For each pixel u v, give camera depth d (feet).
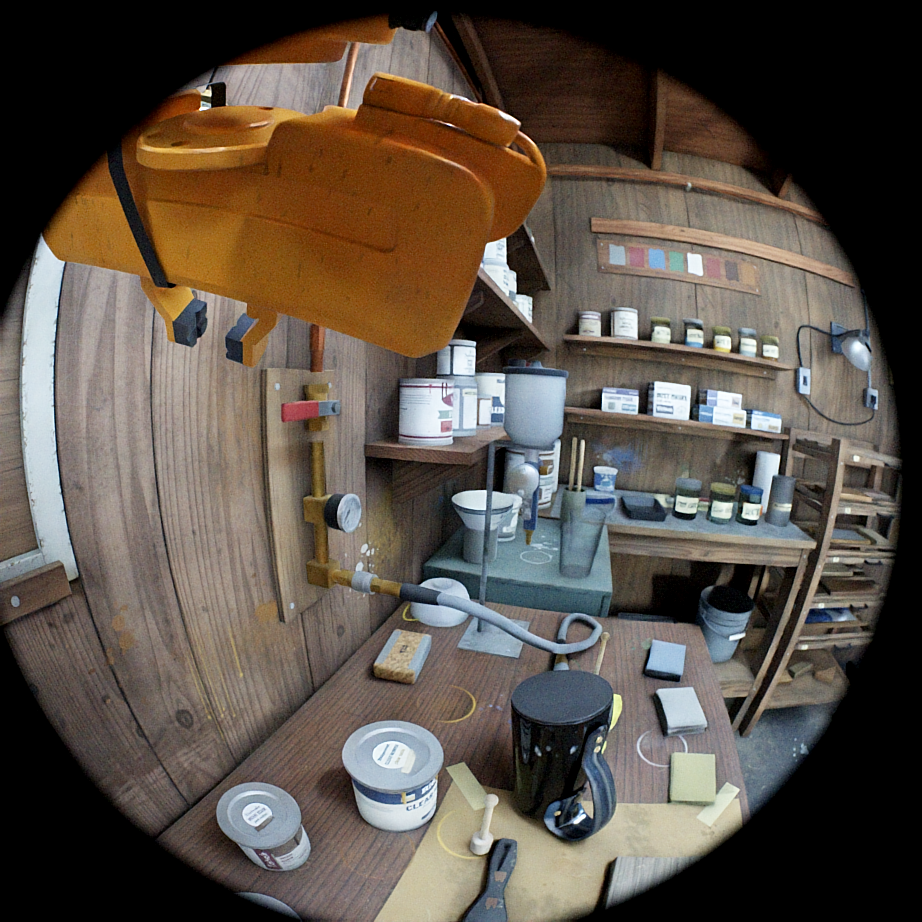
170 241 0.345
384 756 1.046
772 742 3.281
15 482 0.554
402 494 2.428
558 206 4.799
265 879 0.694
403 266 0.367
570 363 5.250
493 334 3.452
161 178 0.279
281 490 1.459
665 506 4.443
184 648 1.056
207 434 1.139
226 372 1.179
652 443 5.056
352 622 2.115
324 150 0.264
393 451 2.028
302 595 1.620
